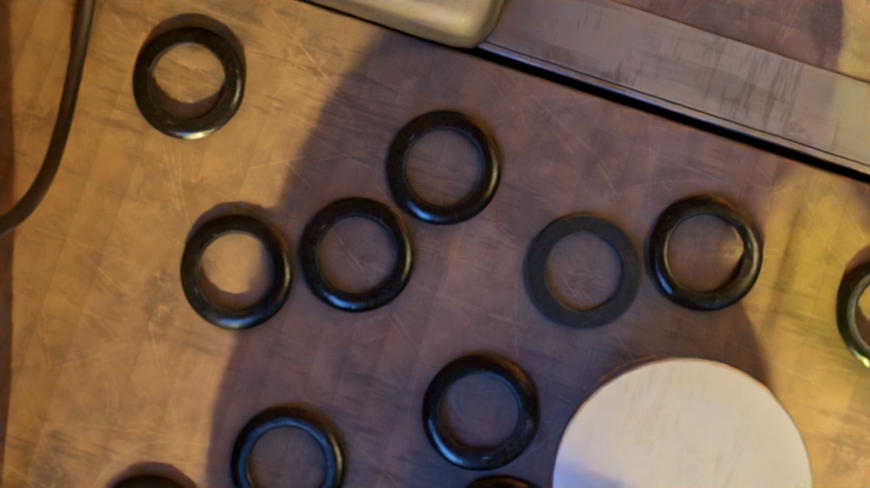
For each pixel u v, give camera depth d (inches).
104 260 26.05
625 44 26.40
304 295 25.97
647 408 21.46
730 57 26.37
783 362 25.80
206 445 25.68
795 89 26.30
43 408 25.76
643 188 26.16
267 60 26.45
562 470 21.36
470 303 25.94
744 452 21.38
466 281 25.99
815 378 25.76
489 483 25.40
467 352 25.84
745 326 25.87
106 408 25.75
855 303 25.67
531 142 26.26
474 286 25.97
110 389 25.79
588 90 27.39
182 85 26.40
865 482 25.55
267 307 25.75
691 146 26.24
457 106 26.34
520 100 26.34
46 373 25.83
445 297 25.96
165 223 26.12
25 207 22.67
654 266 25.82
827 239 26.04
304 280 26.00
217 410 25.75
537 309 25.92
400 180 25.99
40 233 26.11
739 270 25.98
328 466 25.43
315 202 26.16
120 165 26.24
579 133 26.27
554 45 26.41
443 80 26.39
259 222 25.95
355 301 25.75
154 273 26.02
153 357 25.85
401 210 26.13
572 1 26.49
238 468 25.43
